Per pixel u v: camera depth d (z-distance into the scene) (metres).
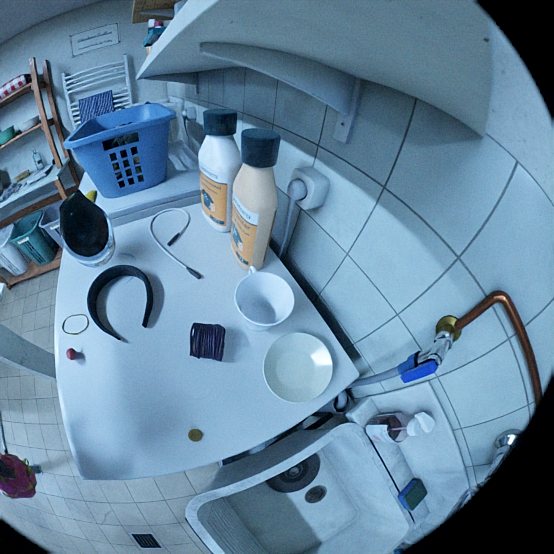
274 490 0.281
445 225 0.147
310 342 0.305
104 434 0.191
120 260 0.445
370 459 0.189
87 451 0.159
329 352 0.305
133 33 0.822
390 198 0.221
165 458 0.181
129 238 0.496
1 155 0.873
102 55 0.853
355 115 0.218
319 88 0.180
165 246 0.478
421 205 0.176
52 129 1.054
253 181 0.293
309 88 0.177
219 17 0.056
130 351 0.304
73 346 0.292
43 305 1.256
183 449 0.196
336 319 0.404
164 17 0.483
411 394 0.191
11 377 0.745
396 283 0.241
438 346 0.130
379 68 0.084
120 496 0.408
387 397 0.248
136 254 0.459
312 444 0.248
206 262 0.447
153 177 0.640
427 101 0.099
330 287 0.404
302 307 0.372
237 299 0.297
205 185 0.453
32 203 1.340
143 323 0.327
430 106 0.109
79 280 0.399
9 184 1.077
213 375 0.286
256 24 0.064
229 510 0.224
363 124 0.216
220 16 0.055
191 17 0.058
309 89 0.178
